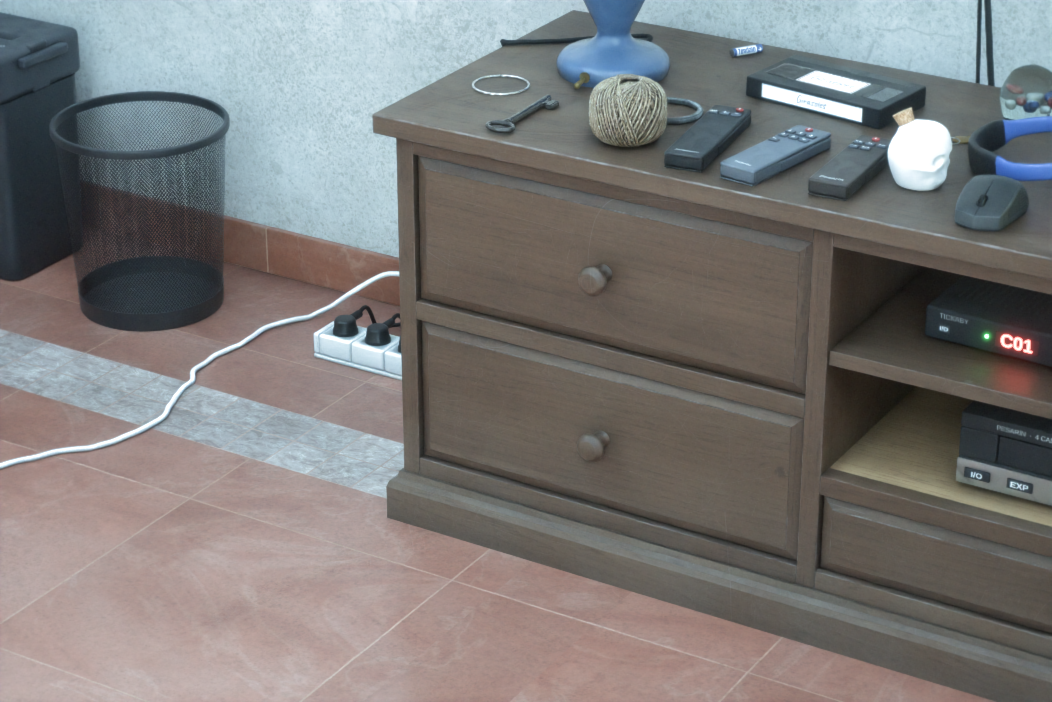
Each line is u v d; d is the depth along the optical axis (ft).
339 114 12.322
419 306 10.145
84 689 9.413
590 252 9.612
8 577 10.153
